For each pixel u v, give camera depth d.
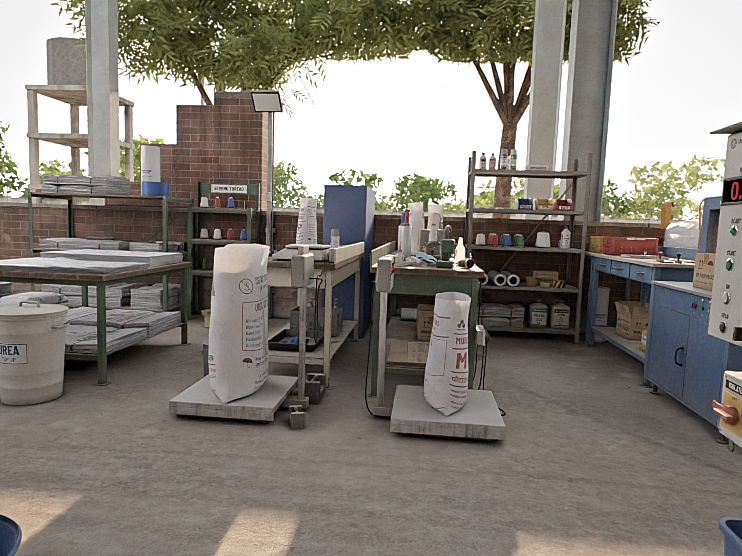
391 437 2.797
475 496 2.212
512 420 3.108
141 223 6.186
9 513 1.968
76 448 2.535
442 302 2.848
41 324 3.059
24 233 6.346
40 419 2.876
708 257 3.185
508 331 5.824
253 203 6.253
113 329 4.051
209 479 2.278
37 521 1.923
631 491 2.301
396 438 2.786
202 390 3.119
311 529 1.932
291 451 2.584
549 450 2.701
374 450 2.629
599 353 4.914
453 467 2.472
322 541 1.862
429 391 2.928
